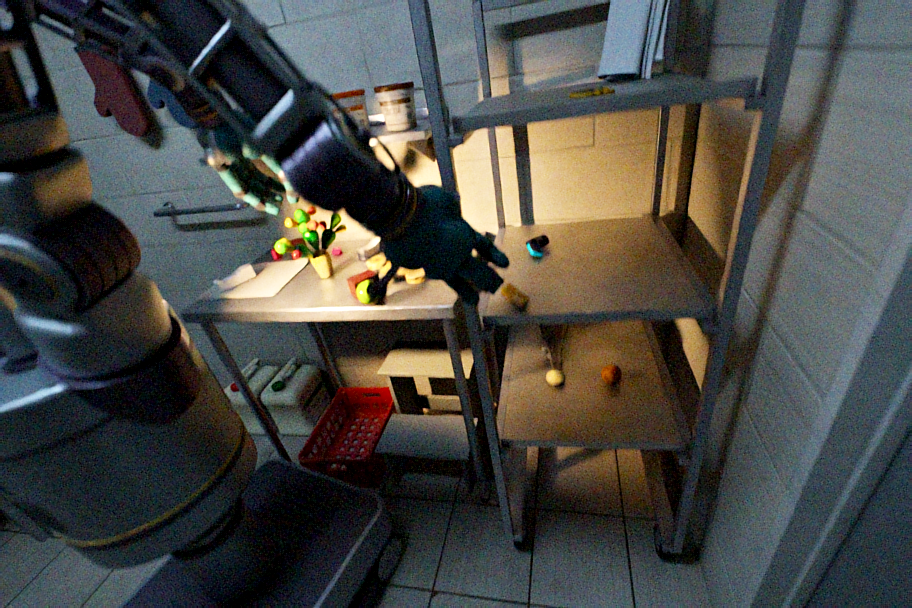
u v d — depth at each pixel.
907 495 0.562
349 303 1.120
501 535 1.390
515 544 1.298
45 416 0.610
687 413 1.333
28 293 0.532
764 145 0.587
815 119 0.611
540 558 1.310
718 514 1.064
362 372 1.962
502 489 1.114
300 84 0.372
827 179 0.585
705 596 1.162
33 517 1.730
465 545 1.378
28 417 0.600
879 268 0.488
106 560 0.771
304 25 1.211
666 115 1.101
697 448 0.926
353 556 1.118
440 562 1.343
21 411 0.593
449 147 0.655
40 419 0.608
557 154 1.277
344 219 1.534
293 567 1.110
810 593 0.792
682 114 1.160
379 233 0.485
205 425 0.814
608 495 1.458
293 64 0.396
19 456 0.619
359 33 1.197
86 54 1.308
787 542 0.742
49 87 0.466
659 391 1.143
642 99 0.600
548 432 1.075
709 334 1.108
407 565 1.349
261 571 1.070
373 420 1.933
